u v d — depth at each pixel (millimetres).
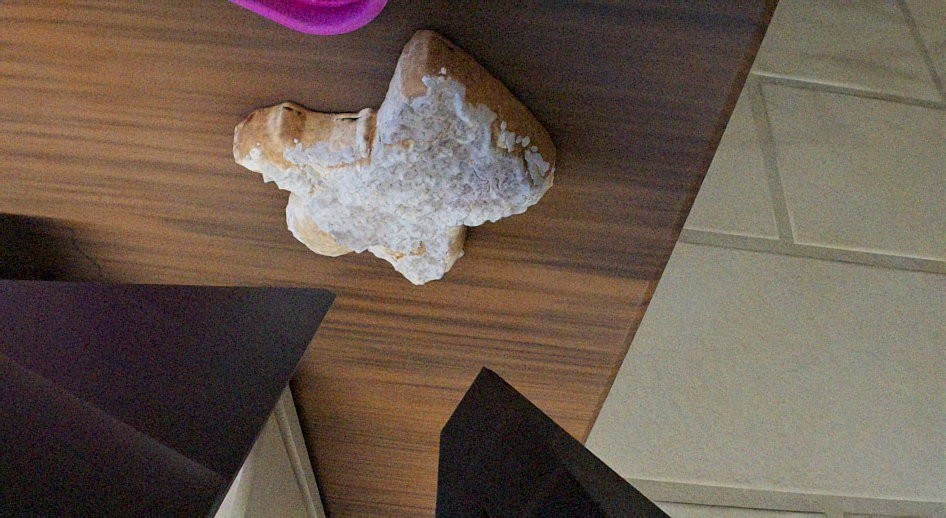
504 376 247
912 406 555
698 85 148
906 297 618
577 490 62
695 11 135
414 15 142
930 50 839
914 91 786
